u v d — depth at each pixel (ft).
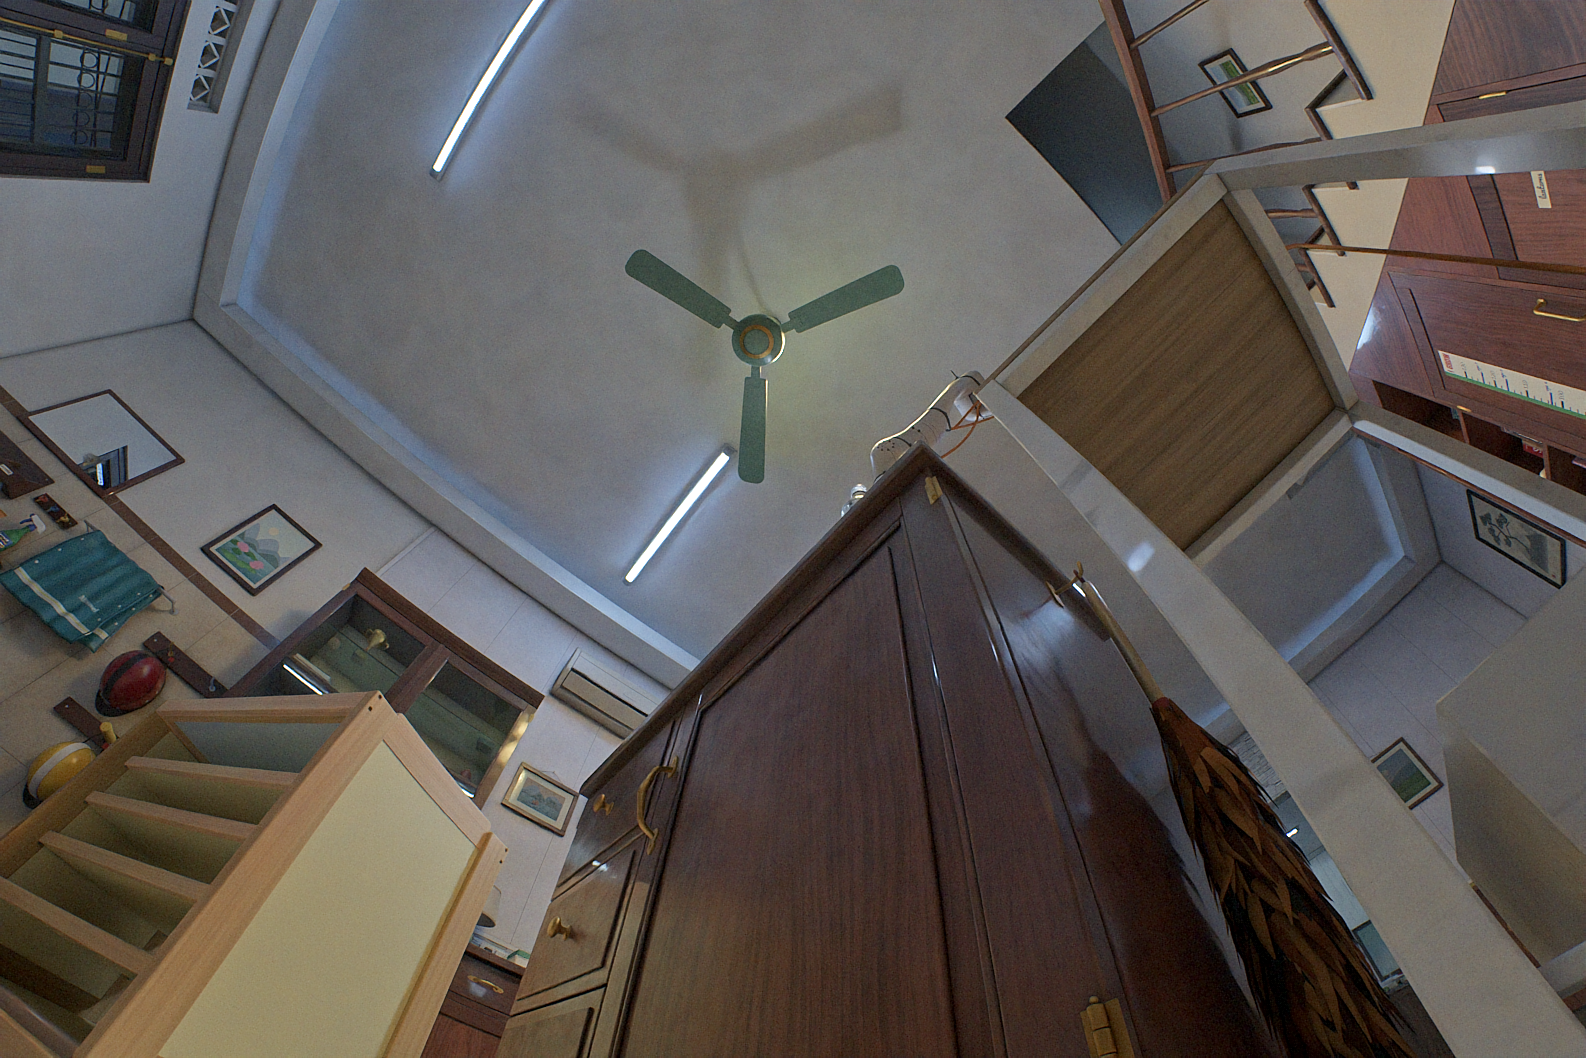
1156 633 12.074
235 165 6.413
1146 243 1.688
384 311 8.727
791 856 1.281
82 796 2.187
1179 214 1.626
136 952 1.269
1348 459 9.809
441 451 10.160
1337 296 4.426
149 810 2.079
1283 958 0.737
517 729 7.480
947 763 1.082
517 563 10.529
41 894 1.760
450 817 3.019
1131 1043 0.486
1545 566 6.351
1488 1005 0.223
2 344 4.227
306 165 7.188
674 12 6.556
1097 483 1.152
